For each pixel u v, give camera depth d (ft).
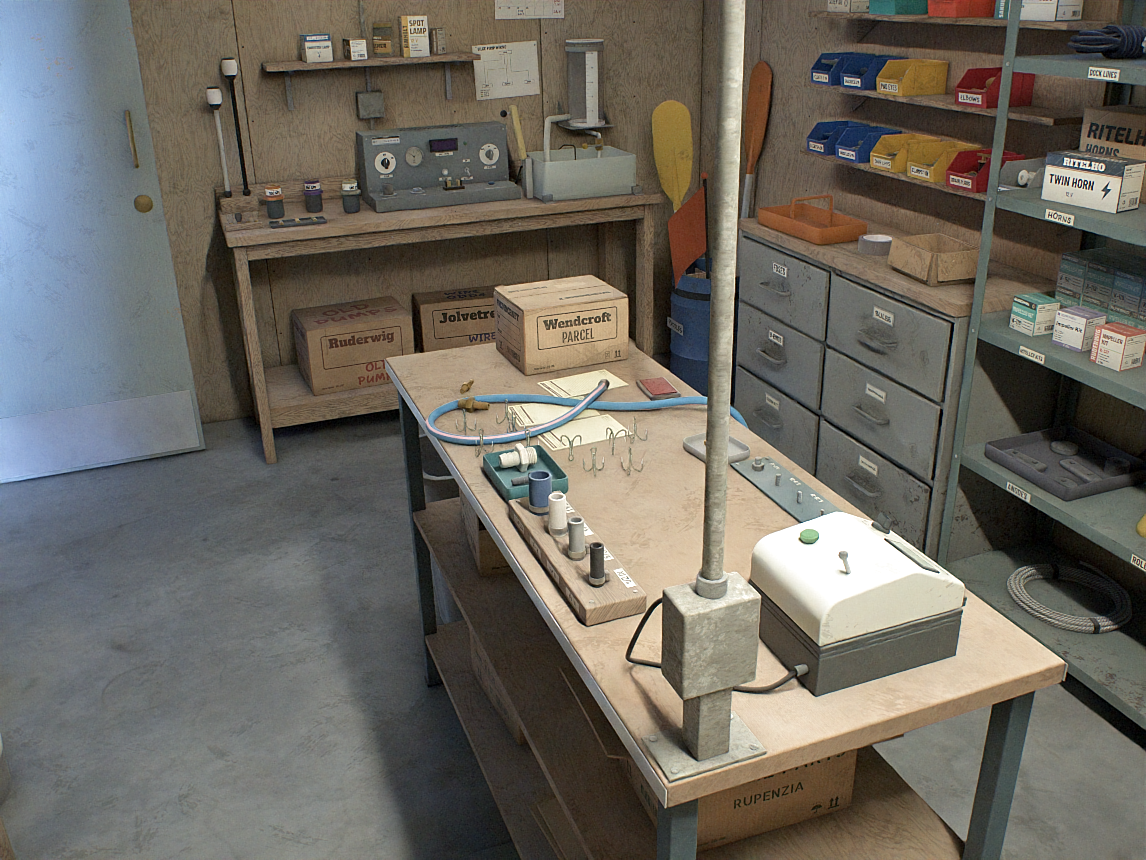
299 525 11.584
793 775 4.918
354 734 8.325
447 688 8.053
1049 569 9.399
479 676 7.999
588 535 5.076
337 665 9.181
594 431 6.463
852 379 10.425
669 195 14.144
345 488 12.412
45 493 12.446
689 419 6.623
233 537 11.359
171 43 12.425
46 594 10.340
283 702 8.714
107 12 11.221
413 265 14.566
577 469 5.985
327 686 8.906
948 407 9.198
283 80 13.047
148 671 9.138
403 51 13.006
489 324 14.410
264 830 7.375
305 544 11.187
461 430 6.504
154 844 7.259
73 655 9.373
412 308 14.795
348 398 13.208
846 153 11.127
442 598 9.490
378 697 8.756
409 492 8.141
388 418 14.379
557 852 6.244
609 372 7.421
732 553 5.078
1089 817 7.290
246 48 12.751
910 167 10.191
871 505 10.471
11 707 8.688
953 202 10.493
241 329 13.912
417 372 7.528
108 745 8.235
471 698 7.899
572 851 6.213
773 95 13.384
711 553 3.413
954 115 10.262
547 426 6.437
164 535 11.428
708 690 3.558
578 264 15.478
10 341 12.079
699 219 13.251
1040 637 8.600
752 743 3.789
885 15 10.188
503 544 5.254
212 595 10.277
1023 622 8.808
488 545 7.182
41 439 12.619
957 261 9.204
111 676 9.076
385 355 13.430
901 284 9.465
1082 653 8.379
